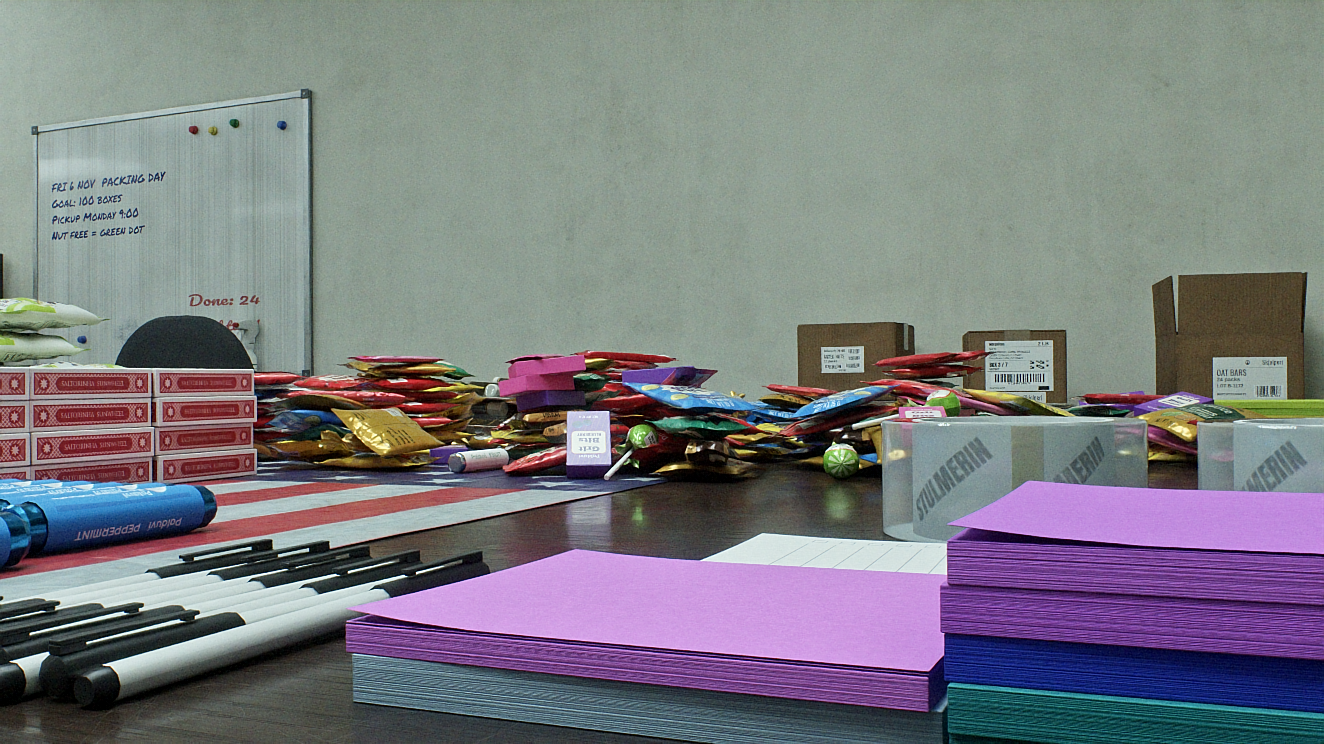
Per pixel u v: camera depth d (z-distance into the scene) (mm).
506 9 3397
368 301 3584
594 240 3282
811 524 546
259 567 372
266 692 255
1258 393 2354
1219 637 179
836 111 3011
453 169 3465
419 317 3510
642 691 221
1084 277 2774
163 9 3919
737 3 3118
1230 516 220
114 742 219
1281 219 2610
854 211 2992
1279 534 194
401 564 370
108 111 4017
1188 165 2685
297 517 585
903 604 258
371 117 3582
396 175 3545
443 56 3481
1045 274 2808
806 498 666
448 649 237
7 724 231
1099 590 185
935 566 383
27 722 233
